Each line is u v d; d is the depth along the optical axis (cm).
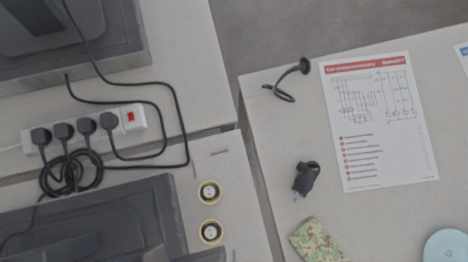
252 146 173.6
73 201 85.5
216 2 188.6
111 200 85.7
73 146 97.4
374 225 95.2
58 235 82.8
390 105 101.8
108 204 85.6
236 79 180.3
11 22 93.0
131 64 98.7
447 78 103.9
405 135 100.2
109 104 99.8
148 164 97.0
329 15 188.6
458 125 101.2
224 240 93.5
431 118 101.4
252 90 101.9
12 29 92.7
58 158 95.7
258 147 98.6
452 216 96.1
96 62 92.7
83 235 78.8
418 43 105.9
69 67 92.2
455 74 104.2
